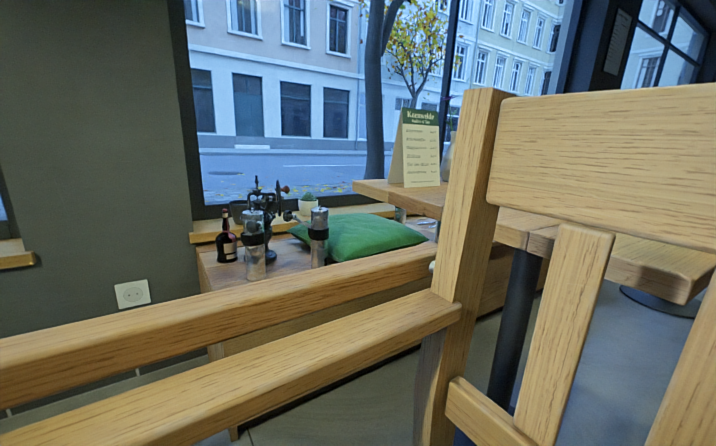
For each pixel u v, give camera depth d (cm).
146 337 16.0
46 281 86.7
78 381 14.8
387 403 101.4
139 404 14.6
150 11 84.2
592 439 92.4
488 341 135.4
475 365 120.5
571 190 18.3
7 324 84.4
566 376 19.5
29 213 81.2
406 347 116.7
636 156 15.7
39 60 75.3
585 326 18.4
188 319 17.0
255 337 79.6
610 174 16.7
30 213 81.3
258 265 82.6
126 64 84.3
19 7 71.5
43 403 93.7
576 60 235.3
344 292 23.0
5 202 88.5
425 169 69.7
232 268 90.7
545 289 19.9
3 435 12.9
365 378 111.4
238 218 112.8
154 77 88.3
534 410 21.6
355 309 96.8
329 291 22.2
